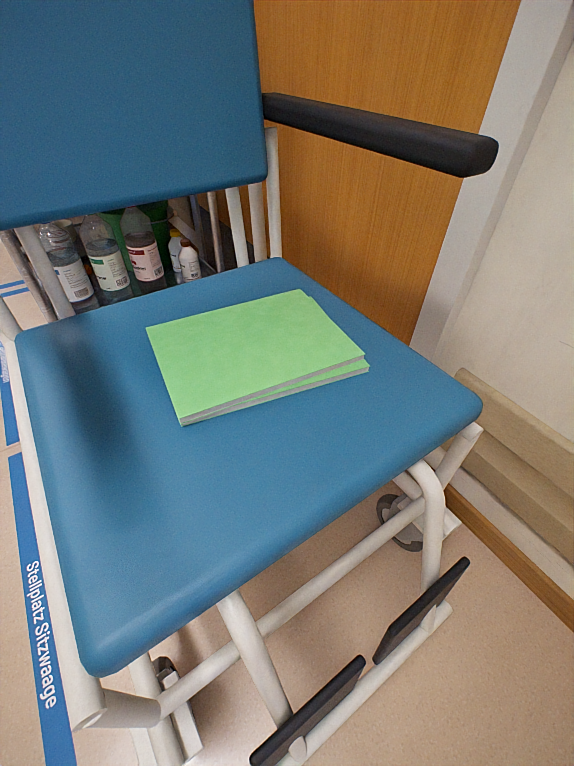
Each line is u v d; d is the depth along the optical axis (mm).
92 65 376
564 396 516
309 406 390
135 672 450
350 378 422
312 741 440
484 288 556
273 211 612
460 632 649
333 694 361
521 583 709
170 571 269
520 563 694
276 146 552
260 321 470
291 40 662
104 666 234
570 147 402
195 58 422
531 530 658
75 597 257
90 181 424
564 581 639
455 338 638
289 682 595
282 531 294
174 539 286
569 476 536
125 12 370
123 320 498
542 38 363
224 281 580
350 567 535
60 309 506
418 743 545
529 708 575
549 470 559
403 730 555
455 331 632
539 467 571
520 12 369
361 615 667
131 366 431
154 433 360
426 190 551
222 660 450
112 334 475
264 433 363
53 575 335
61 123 385
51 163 396
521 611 674
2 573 707
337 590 696
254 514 302
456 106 468
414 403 395
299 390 405
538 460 569
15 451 911
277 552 291
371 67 548
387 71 529
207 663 448
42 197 406
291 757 430
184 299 539
